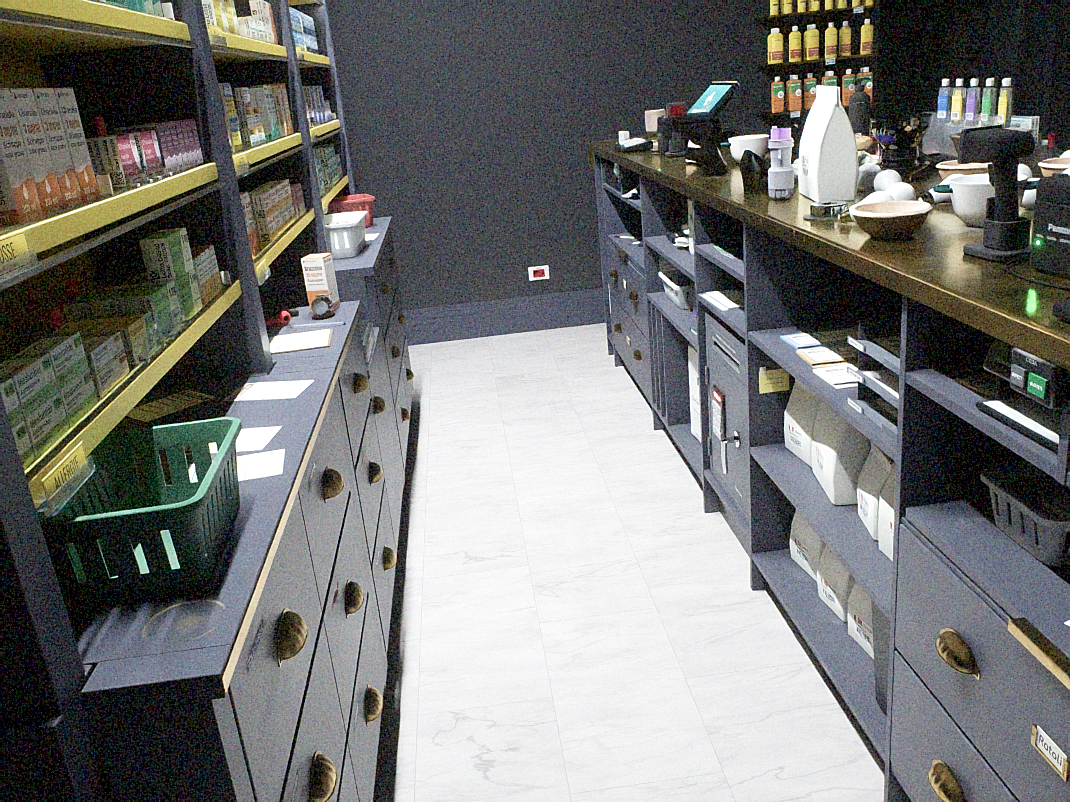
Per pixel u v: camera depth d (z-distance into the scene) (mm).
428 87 5053
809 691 2201
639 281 3777
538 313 5494
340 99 3935
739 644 2403
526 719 2204
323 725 1449
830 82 5000
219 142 1791
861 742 2024
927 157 2460
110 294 1433
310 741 1346
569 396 4360
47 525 1019
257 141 2312
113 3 1389
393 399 3284
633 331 4059
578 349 5079
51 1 1118
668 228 3583
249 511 1292
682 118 3574
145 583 1076
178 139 1637
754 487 2529
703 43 5106
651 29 5058
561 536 3055
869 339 1802
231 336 1915
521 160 5222
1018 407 1309
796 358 2141
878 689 1932
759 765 1989
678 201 3553
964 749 1483
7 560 836
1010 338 1184
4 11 1011
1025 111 5536
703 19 5065
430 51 4995
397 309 3957
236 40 2124
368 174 5173
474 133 5152
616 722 2163
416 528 3213
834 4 5100
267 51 2493
